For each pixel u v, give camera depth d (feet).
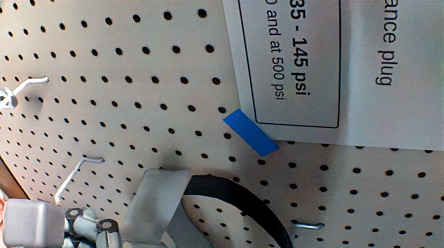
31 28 0.890
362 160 0.774
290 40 0.657
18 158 1.425
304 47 0.655
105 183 1.245
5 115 1.238
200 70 0.780
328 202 0.899
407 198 0.795
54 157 1.277
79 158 1.206
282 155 0.851
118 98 0.933
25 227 0.342
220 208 1.081
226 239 1.190
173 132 0.947
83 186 1.330
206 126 0.880
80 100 0.999
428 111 0.635
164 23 0.737
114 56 0.845
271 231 0.773
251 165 0.911
